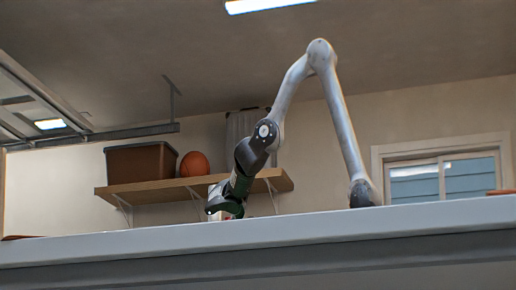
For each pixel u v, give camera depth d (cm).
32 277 158.8
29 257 156.1
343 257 141.4
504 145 634.1
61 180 747.2
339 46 597.2
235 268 146.8
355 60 618.6
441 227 134.2
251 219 144.1
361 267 140.6
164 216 710.9
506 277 171.8
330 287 181.2
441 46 598.0
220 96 679.6
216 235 145.5
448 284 178.6
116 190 680.6
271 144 239.0
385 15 555.3
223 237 145.1
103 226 726.9
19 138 675.5
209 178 657.5
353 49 601.8
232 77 645.5
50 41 587.8
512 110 637.9
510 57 615.2
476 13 553.3
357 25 568.0
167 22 562.8
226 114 680.1
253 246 145.1
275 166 671.1
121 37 582.7
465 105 649.3
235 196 251.2
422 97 660.6
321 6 543.7
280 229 142.2
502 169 632.8
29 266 159.5
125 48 598.5
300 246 144.0
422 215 135.3
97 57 611.9
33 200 752.5
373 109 671.1
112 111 708.2
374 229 137.3
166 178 685.3
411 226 135.6
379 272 166.4
